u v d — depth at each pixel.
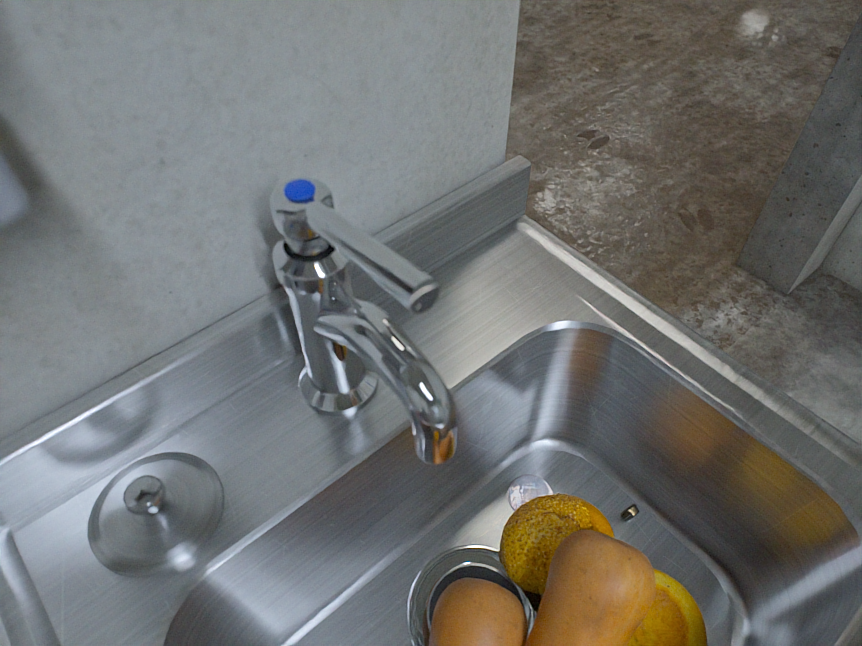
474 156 0.434
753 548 0.410
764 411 0.379
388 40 0.329
